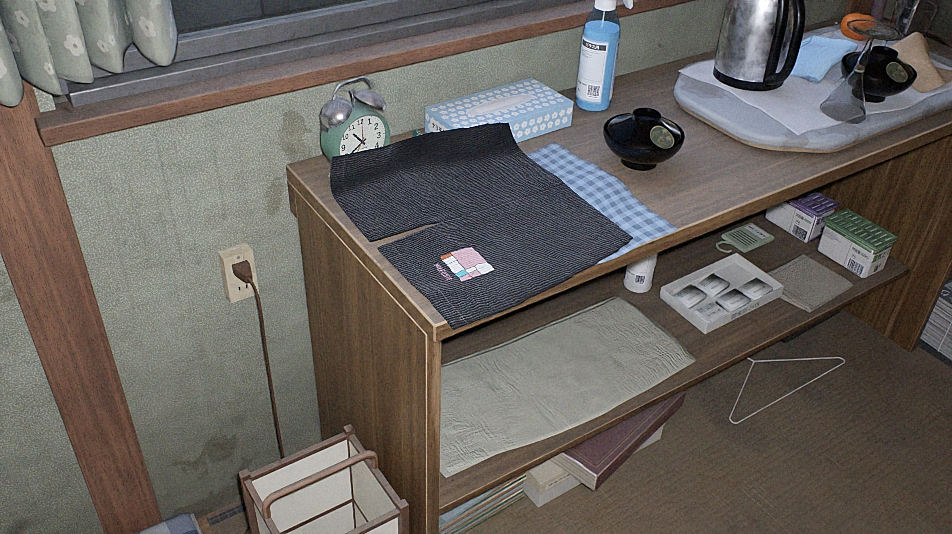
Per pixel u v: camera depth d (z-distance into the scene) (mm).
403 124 1465
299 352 1609
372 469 1326
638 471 1829
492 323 1863
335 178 1277
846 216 2090
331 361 1477
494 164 1368
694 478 1819
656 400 1704
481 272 1137
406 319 1125
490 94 1479
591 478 1669
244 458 1675
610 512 1740
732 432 1929
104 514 1532
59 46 1041
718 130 1503
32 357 1301
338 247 1263
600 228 1233
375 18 1350
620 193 1319
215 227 1363
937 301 2137
